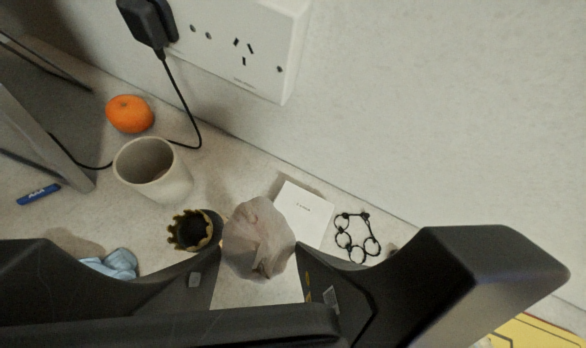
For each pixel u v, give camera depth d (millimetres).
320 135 269
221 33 168
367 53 163
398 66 161
